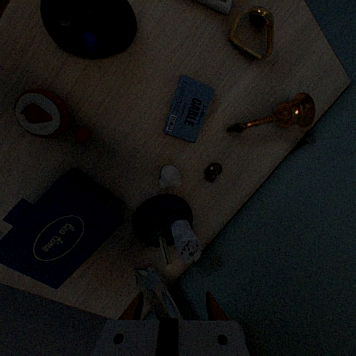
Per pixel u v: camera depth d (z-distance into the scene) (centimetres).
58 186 31.7
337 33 60.7
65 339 48.5
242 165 46.7
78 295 48.9
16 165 36.5
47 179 38.4
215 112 41.1
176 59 36.3
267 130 45.0
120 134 38.5
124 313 17.6
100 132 37.6
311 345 26.8
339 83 45.0
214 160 44.7
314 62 42.1
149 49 34.9
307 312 29.1
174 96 37.3
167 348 11.7
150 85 36.8
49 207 32.5
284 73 41.5
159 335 12.6
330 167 38.7
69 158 38.0
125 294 52.0
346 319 25.6
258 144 45.7
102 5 27.6
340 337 25.2
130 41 32.5
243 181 48.2
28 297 50.7
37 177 37.9
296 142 47.8
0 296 46.9
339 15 65.2
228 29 36.5
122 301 52.6
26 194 38.5
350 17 60.1
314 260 32.1
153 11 33.2
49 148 36.7
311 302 29.4
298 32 39.3
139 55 34.8
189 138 39.9
